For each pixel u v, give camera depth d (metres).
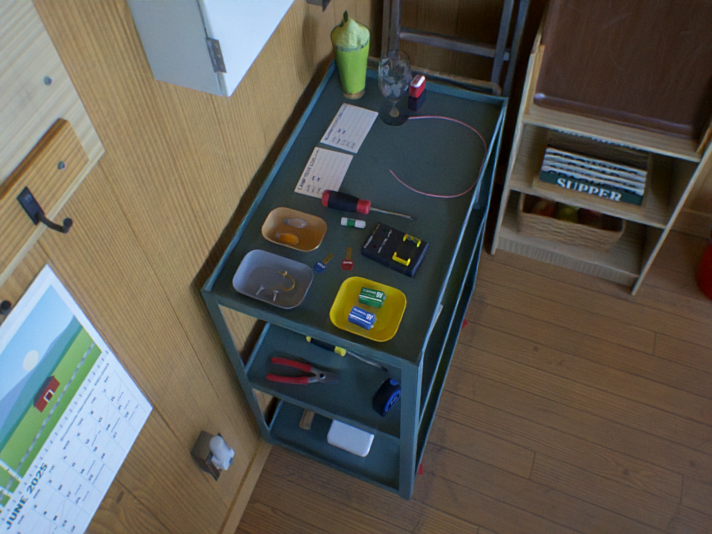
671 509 1.734
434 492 1.801
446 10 1.958
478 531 1.736
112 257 0.951
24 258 0.783
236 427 1.618
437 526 1.750
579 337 2.037
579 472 1.804
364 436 1.688
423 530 1.747
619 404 1.906
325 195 1.283
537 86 1.736
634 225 2.141
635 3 1.504
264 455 1.858
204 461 1.394
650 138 1.676
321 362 1.503
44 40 0.705
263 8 0.933
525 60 1.981
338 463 1.717
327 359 1.506
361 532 1.755
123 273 0.988
